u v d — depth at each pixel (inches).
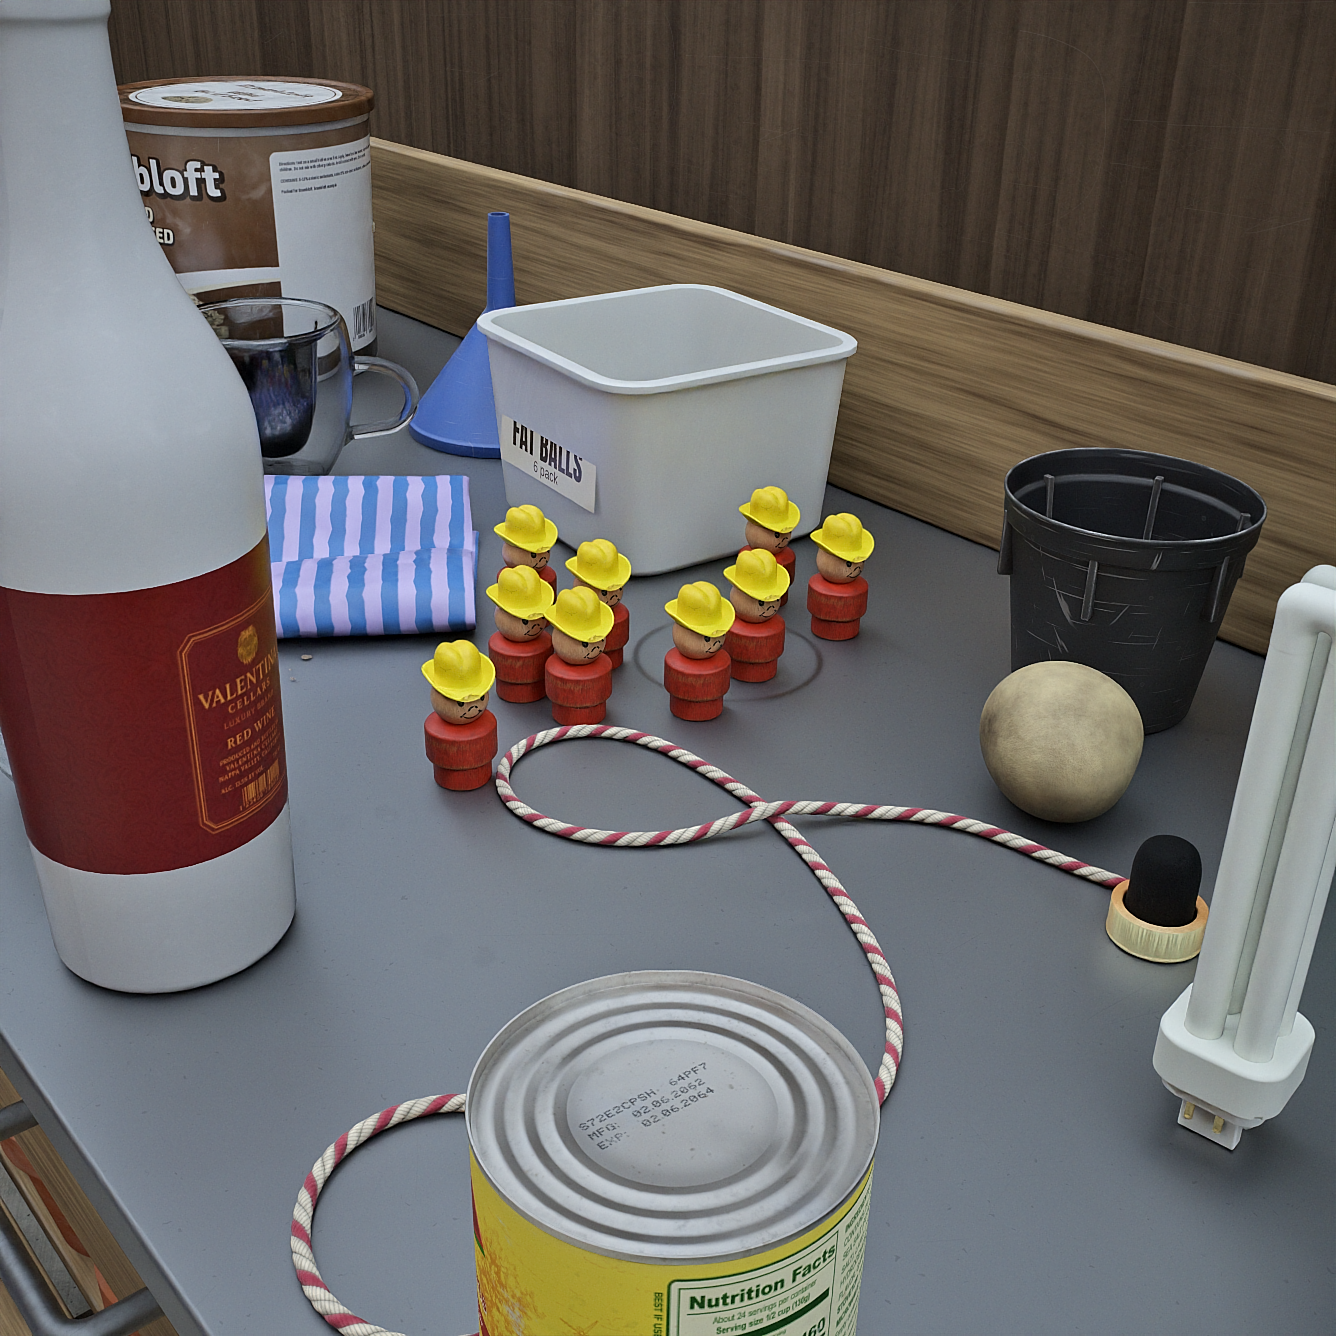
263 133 35.53
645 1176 10.63
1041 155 31.53
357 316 39.24
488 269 34.68
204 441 15.51
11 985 18.25
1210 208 29.15
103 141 14.63
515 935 19.29
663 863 20.74
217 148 35.43
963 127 33.03
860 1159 10.80
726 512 29.13
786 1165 10.73
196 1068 17.07
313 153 36.38
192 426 15.38
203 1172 15.73
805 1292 10.47
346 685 25.01
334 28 50.99
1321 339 28.09
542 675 24.39
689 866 20.69
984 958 19.07
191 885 17.45
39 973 18.46
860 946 19.24
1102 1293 14.61
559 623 23.33
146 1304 17.65
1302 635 13.62
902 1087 17.03
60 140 14.36
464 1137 16.23
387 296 45.48
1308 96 27.33
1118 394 27.19
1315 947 19.40
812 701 24.85
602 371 32.45
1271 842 15.12
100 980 18.02
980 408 29.65
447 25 45.92
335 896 19.94
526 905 19.85
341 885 20.16
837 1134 11.01
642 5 39.65
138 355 15.02
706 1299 10.10
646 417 27.05
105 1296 38.27
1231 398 25.54
